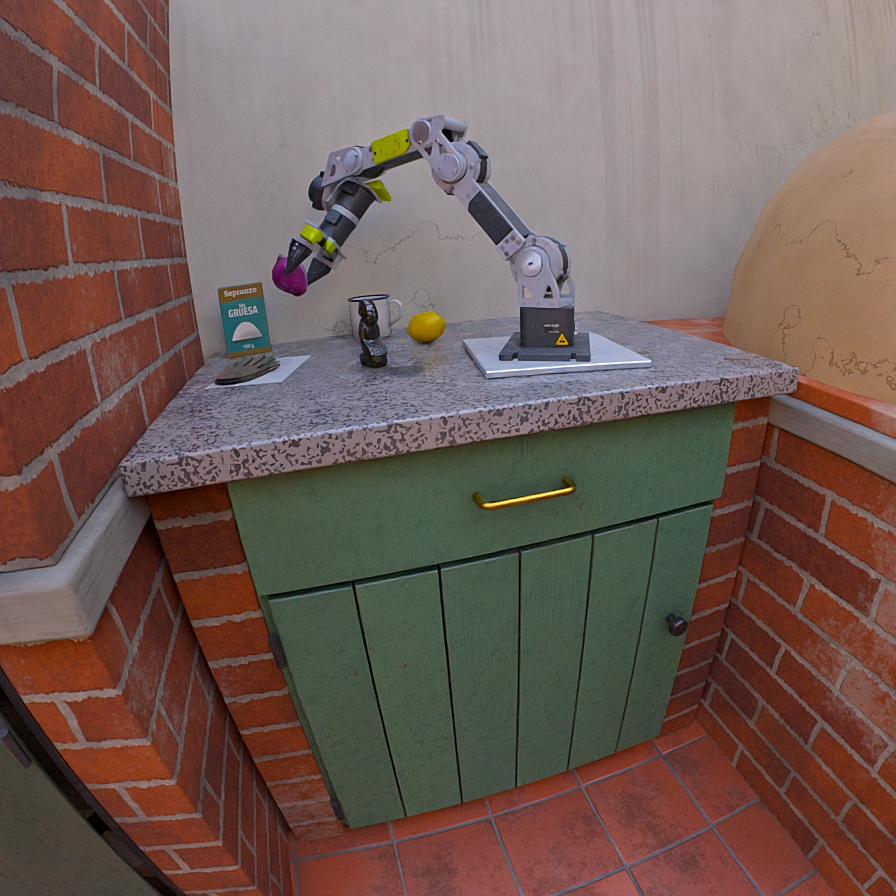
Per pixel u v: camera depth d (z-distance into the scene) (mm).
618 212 1145
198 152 863
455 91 952
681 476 715
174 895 665
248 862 588
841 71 1148
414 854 822
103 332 507
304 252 820
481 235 1083
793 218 772
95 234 488
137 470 476
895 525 558
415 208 1025
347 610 641
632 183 1127
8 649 358
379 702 717
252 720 692
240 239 951
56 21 329
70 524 386
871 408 593
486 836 854
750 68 1083
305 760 752
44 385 368
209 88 820
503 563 681
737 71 1079
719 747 970
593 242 1157
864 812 577
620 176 1113
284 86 861
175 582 584
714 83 1078
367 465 576
